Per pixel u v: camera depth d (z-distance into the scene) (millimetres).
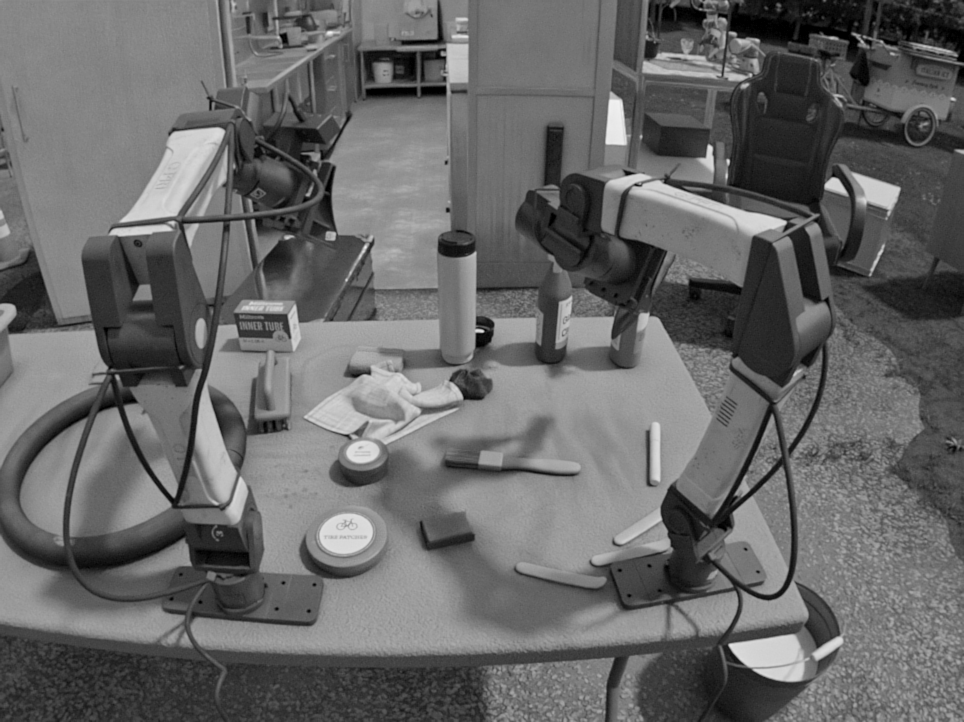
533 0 2325
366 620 730
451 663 714
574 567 799
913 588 1557
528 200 758
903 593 1547
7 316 1084
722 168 2417
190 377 543
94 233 2571
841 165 2563
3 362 1109
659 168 3979
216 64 2323
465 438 1010
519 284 3043
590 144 2676
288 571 787
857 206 2248
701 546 723
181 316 500
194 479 614
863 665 1375
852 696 1307
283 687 1380
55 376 1141
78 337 1264
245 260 2824
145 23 2152
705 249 574
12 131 2220
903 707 1259
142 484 907
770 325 522
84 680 1329
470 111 2575
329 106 4704
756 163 2718
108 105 2290
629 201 623
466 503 894
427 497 903
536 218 749
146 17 2140
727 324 2649
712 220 557
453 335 1138
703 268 3272
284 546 822
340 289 2278
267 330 1190
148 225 500
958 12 9975
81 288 2691
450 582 780
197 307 531
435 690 1392
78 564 748
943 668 1330
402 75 7123
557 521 865
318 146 4415
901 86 6185
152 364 524
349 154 5014
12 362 1147
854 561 1662
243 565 697
